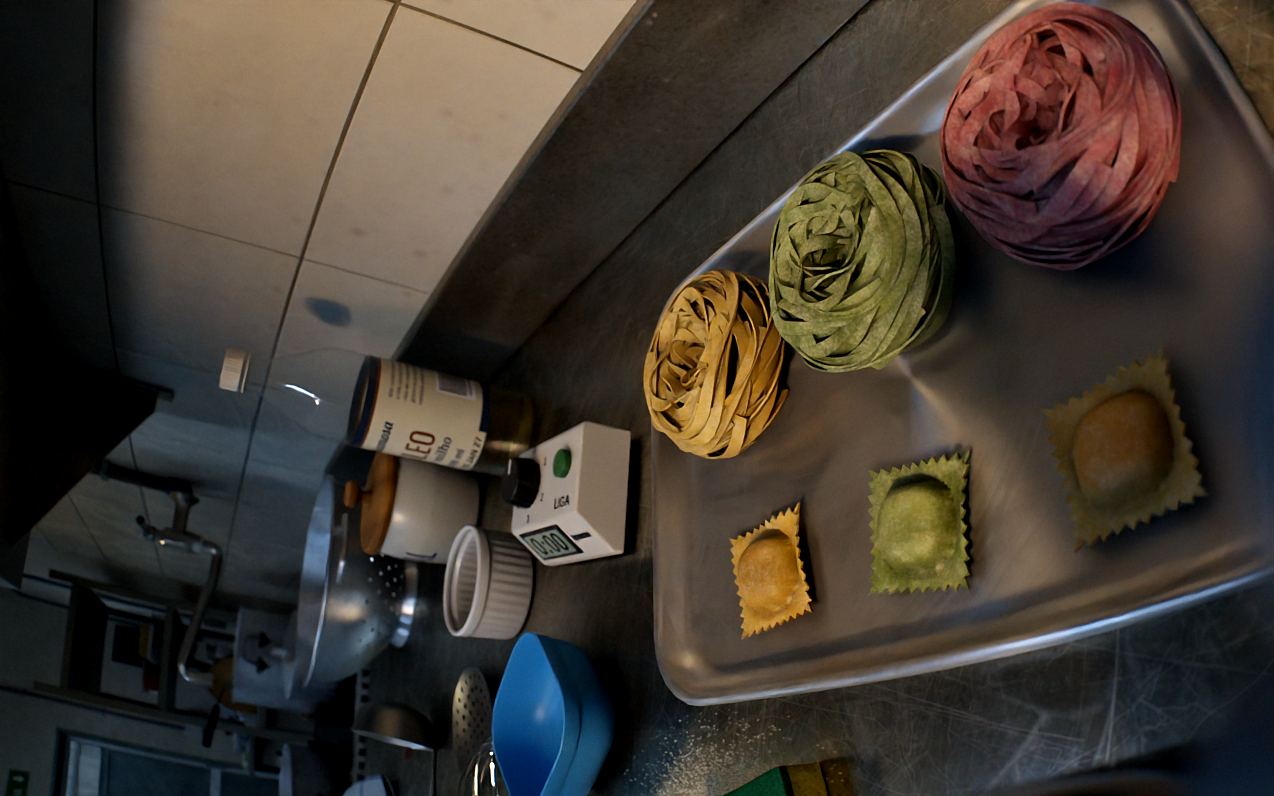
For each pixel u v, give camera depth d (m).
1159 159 0.198
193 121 0.476
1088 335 0.238
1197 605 0.182
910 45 0.349
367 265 0.651
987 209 0.243
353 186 0.555
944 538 0.264
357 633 0.800
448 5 0.411
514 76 0.465
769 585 0.333
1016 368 0.263
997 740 0.231
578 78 0.459
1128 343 0.223
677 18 0.399
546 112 0.494
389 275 0.665
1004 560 0.249
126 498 1.352
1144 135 0.197
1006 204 0.233
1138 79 0.196
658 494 0.428
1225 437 0.186
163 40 0.405
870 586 0.302
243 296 0.690
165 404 0.922
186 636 1.122
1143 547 0.203
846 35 0.397
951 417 0.286
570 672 0.437
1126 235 0.220
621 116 0.469
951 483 0.272
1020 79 0.239
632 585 0.464
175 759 3.925
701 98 0.454
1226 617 0.173
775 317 0.336
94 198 0.538
